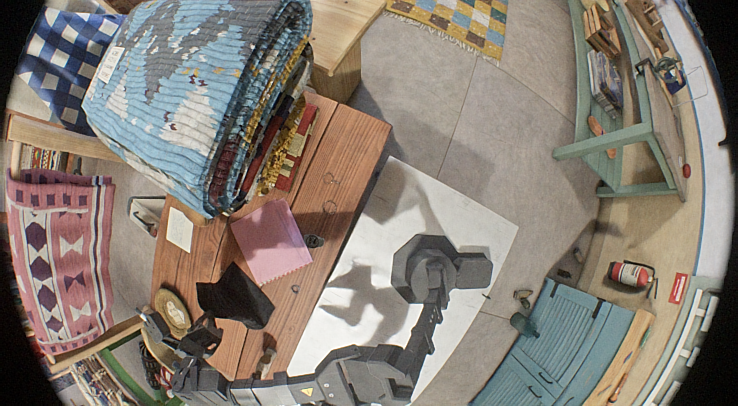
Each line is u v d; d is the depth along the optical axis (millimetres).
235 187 219
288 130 450
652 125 358
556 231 1063
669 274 317
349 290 627
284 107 294
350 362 244
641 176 712
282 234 530
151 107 150
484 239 636
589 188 1078
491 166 1077
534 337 868
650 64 304
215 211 198
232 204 279
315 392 231
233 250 535
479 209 640
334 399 229
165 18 154
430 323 342
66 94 139
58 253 129
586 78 909
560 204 1071
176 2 154
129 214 724
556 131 1092
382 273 630
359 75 1022
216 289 478
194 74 152
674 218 375
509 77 1104
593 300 615
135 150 146
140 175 1060
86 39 132
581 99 900
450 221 638
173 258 531
